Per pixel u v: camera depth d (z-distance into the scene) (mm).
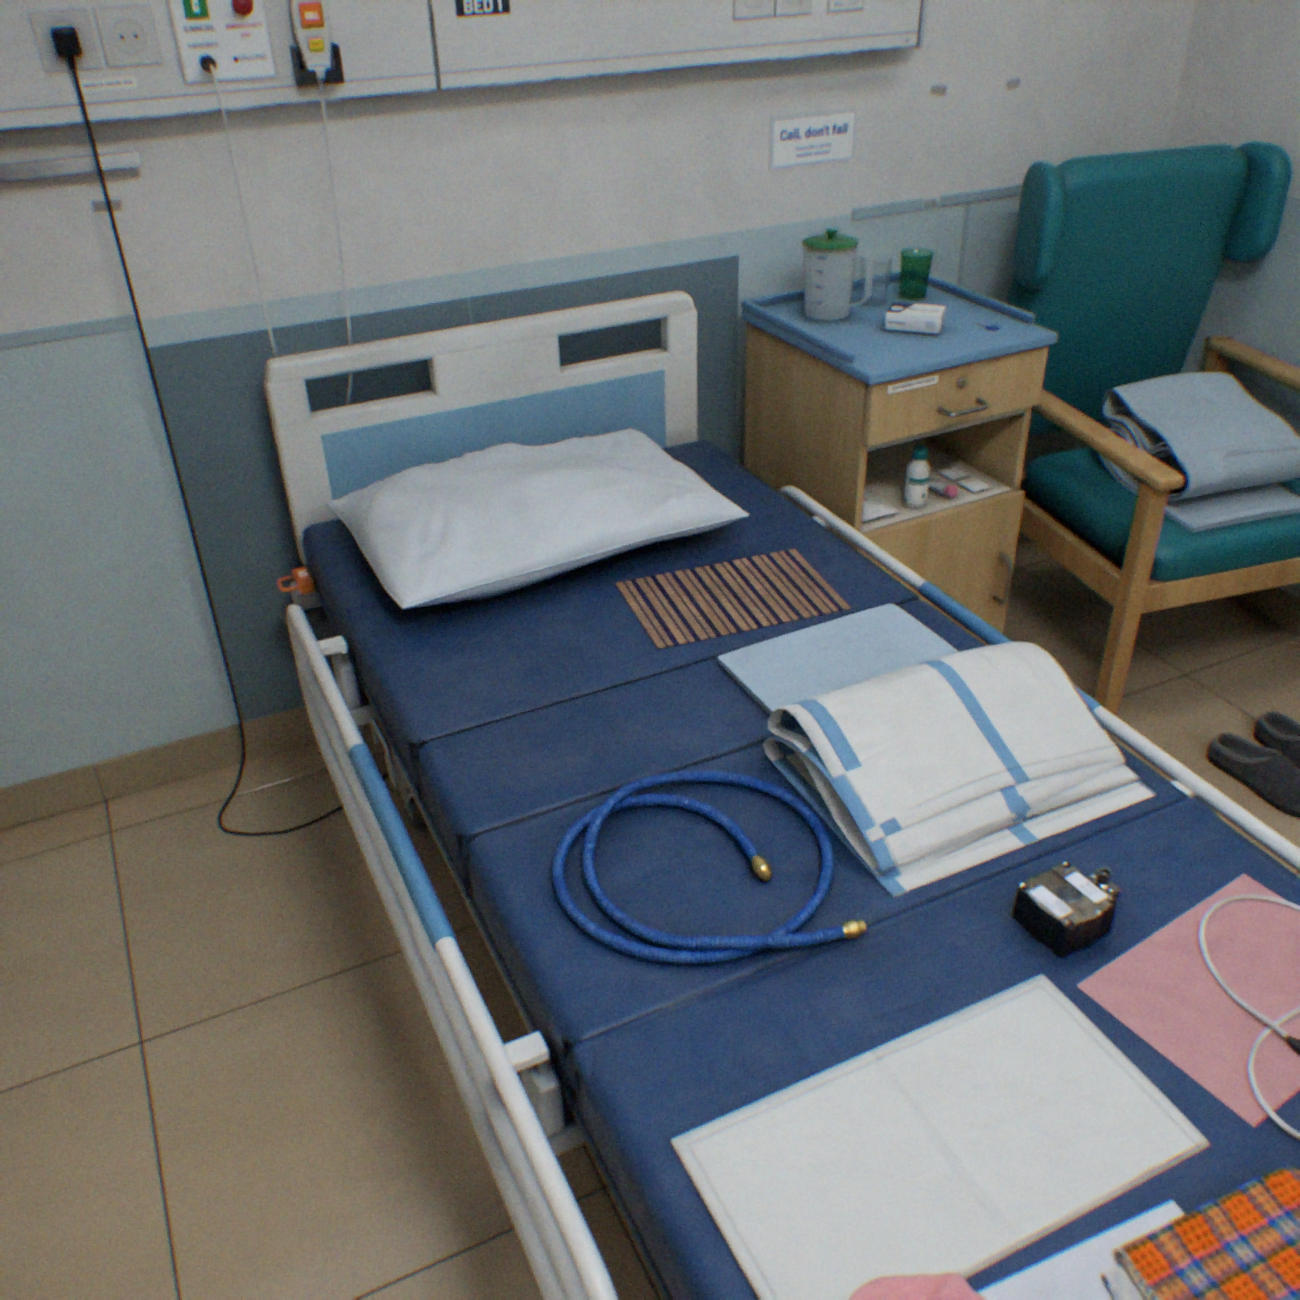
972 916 1372
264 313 2245
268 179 2137
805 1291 1010
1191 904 1379
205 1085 1962
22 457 2181
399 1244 1725
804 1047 1224
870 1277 1019
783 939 1318
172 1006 2103
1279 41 2665
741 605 1965
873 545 2206
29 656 2364
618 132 2373
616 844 1488
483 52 2121
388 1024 2059
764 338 2563
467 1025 1478
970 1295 1004
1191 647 2986
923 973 1303
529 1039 1304
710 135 2460
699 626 1913
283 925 2261
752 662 1804
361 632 1936
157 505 2331
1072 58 2753
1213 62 2825
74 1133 1892
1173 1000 1263
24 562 2273
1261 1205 1054
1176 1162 1106
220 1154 1855
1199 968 1299
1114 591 2511
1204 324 3035
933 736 1519
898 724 1523
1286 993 1268
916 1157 1112
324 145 2150
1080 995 1272
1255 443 2522
